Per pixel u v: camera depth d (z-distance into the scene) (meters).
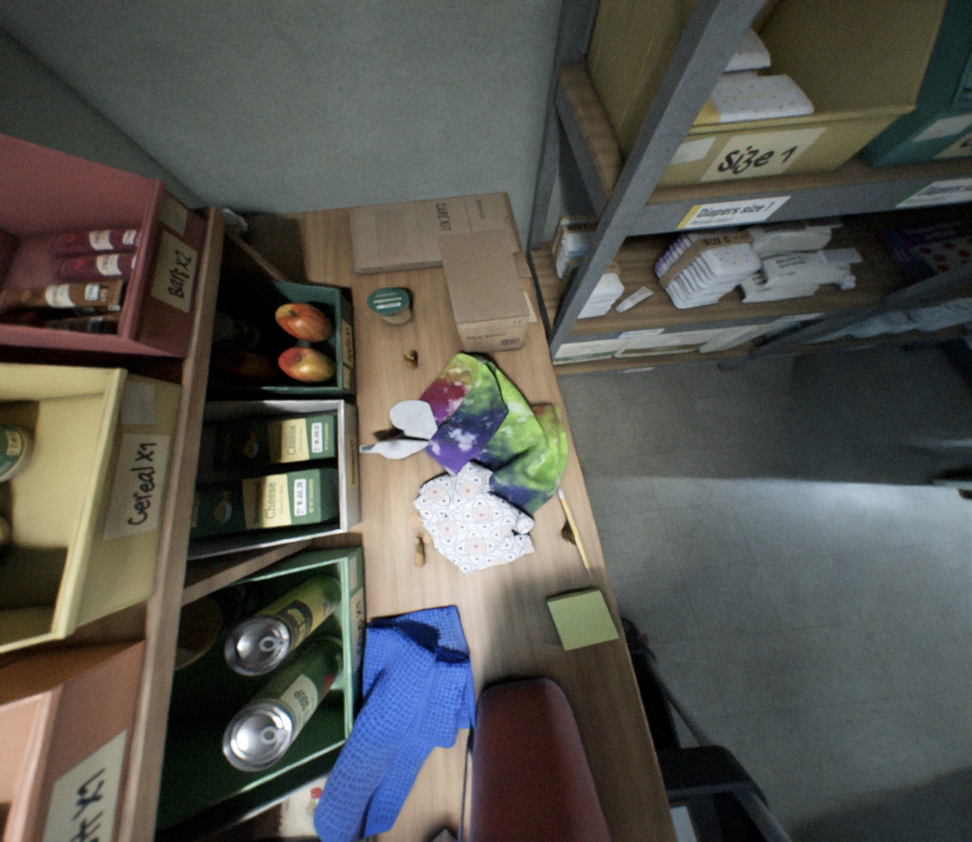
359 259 0.513
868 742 0.881
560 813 0.213
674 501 1.093
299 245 0.546
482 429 0.405
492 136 0.535
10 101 0.352
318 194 0.612
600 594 0.361
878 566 1.015
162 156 0.513
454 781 0.321
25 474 0.240
